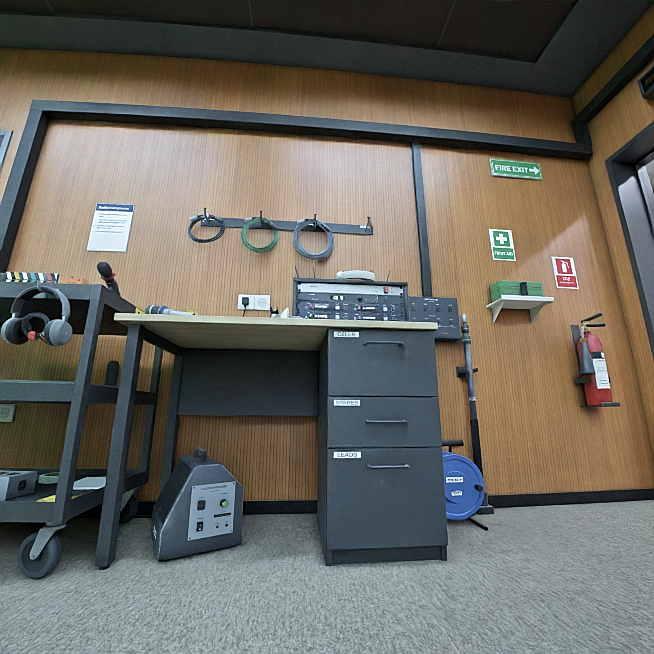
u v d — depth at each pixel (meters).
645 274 1.811
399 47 2.000
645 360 1.771
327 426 1.079
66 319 0.972
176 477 1.183
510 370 1.753
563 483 1.634
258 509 1.470
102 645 0.622
